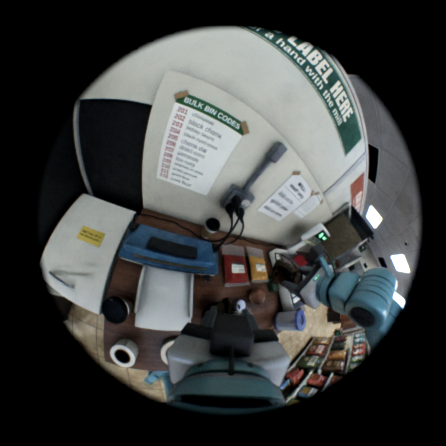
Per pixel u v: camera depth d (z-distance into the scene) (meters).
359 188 0.375
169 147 0.224
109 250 0.221
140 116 0.148
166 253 0.230
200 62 0.071
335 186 0.376
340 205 0.506
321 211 0.510
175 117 0.166
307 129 0.205
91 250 0.171
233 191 0.334
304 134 0.220
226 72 0.101
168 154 0.239
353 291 0.066
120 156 0.214
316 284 0.140
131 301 0.177
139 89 0.084
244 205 0.377
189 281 0.291
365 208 1.833
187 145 0.230
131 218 0.336
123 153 0.211
